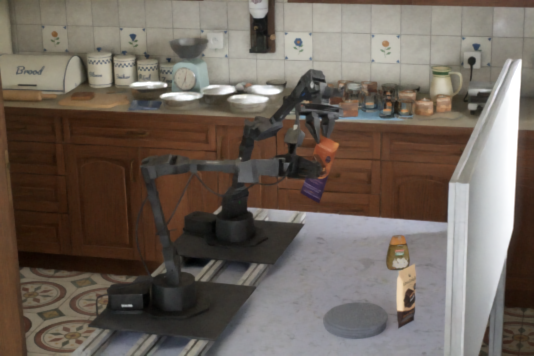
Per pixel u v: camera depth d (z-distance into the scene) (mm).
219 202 5699
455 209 2668
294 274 3721
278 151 5539
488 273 3272
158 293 3332
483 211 3003
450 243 2687
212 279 3653
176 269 3313
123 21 6163
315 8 5882
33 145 5860
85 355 3143
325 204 5574
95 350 3165
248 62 6059
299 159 3336
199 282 3554
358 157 5448
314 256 3866
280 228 3997
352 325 3274
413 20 5777
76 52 6286
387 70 5887
